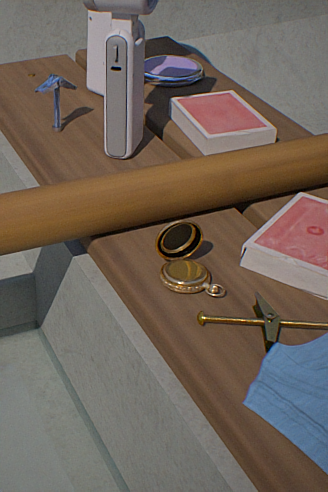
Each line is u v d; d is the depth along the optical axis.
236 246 0.562
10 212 0.536
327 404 0.428
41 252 0.683
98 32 0.754
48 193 0.549
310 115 0.998
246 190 0.588
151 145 0.699
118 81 0.633
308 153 0.601
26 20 0.913
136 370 0.514
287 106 0.998
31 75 0.842
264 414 0.423
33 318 0.752
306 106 1.003
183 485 0.477
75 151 0.693
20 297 0.732
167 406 0.475
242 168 0.585
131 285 0.527
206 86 0.807
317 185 0.632
